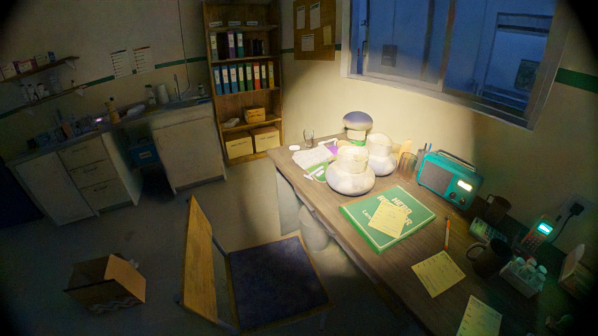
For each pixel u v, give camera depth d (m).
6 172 0.986
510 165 0.519
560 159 0.344
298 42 1.639
